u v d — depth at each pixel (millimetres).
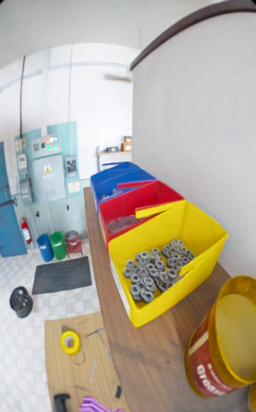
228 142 169
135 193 322
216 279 187
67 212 2492
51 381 404
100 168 2438
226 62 112
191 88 214
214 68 142
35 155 1777
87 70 1656
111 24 1023
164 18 817
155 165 419
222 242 155
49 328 700
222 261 209
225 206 197
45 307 1605
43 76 1359
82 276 2191
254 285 90
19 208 2036
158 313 146
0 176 1646
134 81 454
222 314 94
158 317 151
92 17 813
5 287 1606
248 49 55
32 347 1046
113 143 2351
